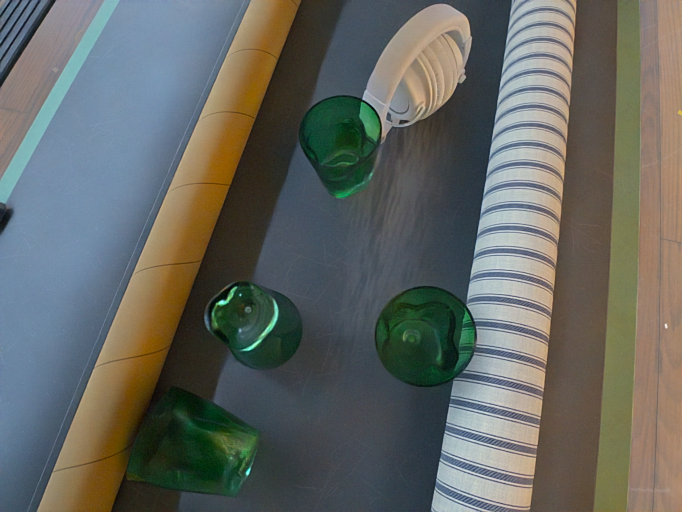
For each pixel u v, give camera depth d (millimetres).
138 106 537
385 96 422
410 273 448
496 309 358
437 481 346
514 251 370
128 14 592
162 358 401
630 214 471
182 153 471
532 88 426
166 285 400
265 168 498
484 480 312
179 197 423
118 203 492
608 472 388
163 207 425
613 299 441
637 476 506
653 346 556
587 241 451
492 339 350
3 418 417
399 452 392
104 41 577
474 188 477
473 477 316
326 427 402
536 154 399
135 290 394
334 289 446
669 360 549
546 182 391
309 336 431
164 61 560
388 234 464
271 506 382
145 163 508
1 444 409
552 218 384
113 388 366
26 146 540
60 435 379
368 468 389
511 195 392
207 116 455
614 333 429
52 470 369
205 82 544
